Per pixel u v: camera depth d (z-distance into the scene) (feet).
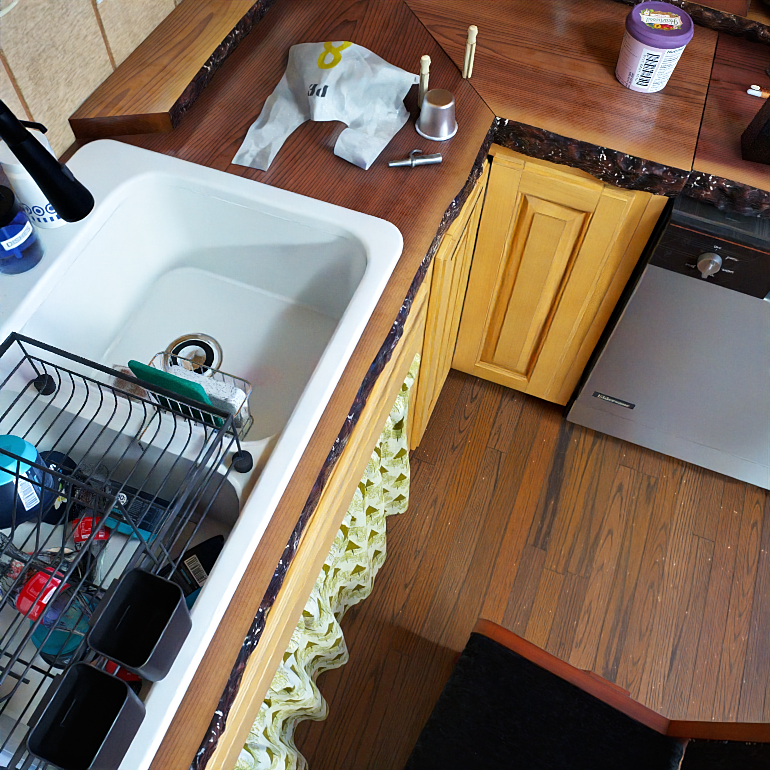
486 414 6.413
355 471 3.231
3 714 2.859
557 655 5.351
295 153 3.701
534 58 4.164
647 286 4.373
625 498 6.017
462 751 3.617
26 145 2.301
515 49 4.206
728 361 4.638
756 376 4.650
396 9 4.398
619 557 5.752
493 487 6.051
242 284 4.070
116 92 3.741
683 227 3.880
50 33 3.312
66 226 3.365
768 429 5.048
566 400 5.958
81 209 2.560
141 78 3.804
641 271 4.375
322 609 3.704
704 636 5.434
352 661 5.307
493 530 5.855
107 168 3.571
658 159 3.736
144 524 3.082
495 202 4.371
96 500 1.865
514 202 4.323
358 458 3.228
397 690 5.207
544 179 4.084
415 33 4.268
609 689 3.874
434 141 3.767
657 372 5.008
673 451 5.774
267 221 3.575
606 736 3.674
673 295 4.351
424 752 3.685
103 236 3.503
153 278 4.032
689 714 5.140
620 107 3.950
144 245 3.847
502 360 5.722
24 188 3.103
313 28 4.278
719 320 4.371
